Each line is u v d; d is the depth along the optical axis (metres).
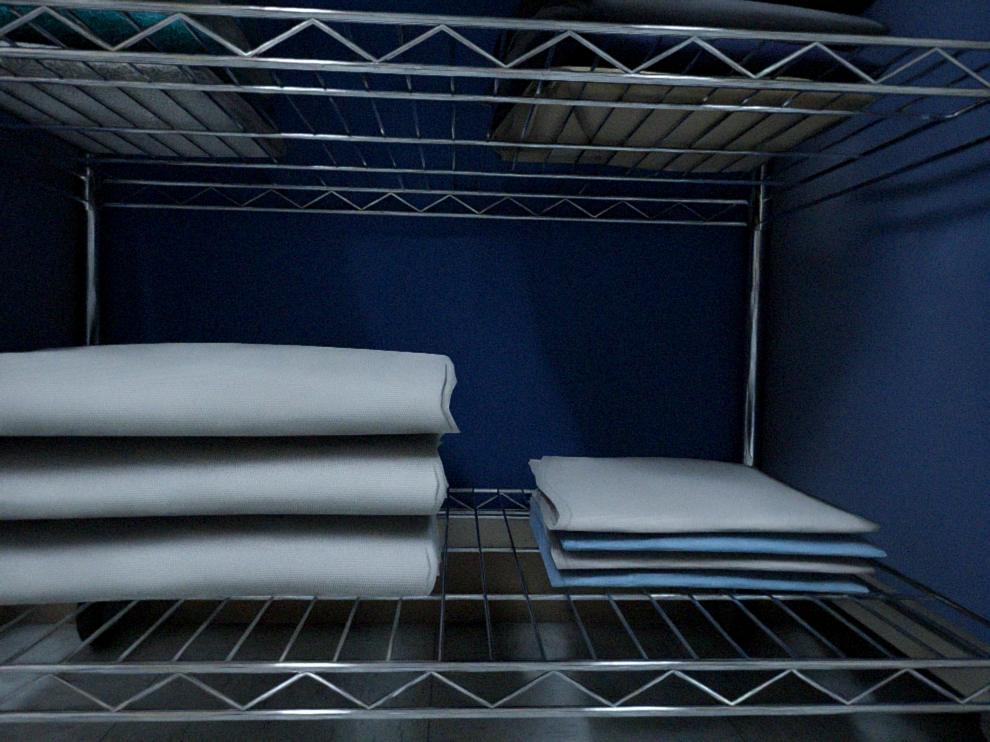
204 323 0.822
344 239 0.832
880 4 0.620
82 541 0.454
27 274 0.704
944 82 0.544
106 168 0.807
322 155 0.824
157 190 0.795
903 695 0.748
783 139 0.586
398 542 0.465
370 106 0.822
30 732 0.646
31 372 0.430
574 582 0.502
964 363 0.522
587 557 0.504
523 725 0.675
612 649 0.844
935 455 0.553
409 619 0.909
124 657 0.385
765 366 0.854
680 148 0.603
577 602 0.920
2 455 0.455
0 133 0.660
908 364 0.587
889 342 0.610
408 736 0.652
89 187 0.772
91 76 0.478
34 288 0.716
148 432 0.437
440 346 0.842
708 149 0.604
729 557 0.501
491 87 0.677
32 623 0.882
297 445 0.479
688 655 0.833
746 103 0.503
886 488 0.613
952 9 0.537
